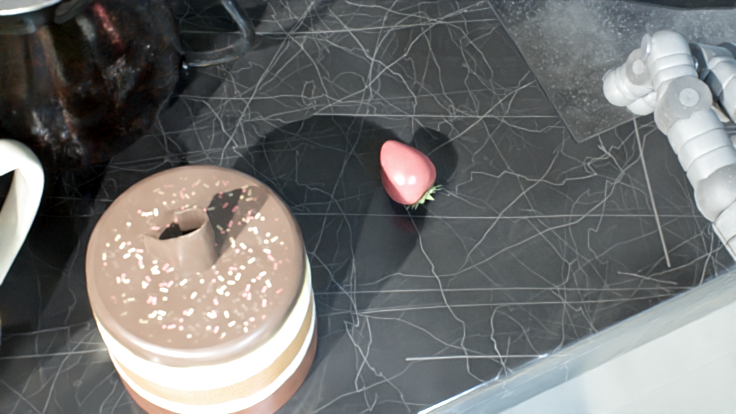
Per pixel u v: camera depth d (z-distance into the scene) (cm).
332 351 73.1
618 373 90.1
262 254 66.9
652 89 65.7
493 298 74.2
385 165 75.0
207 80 79.8
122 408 72.0
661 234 75.6
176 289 66.2
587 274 74.7
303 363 71.1
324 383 72.4
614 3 81.7
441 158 77.6
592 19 81.2
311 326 70.6
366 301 74.2
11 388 72.5
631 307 73.9
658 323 75.7
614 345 75.4
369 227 76.0
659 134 78.1
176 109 79.0
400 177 74.6
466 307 74.0
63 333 73.7
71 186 77.1
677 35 61.8
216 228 67.5
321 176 77.2
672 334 89.1
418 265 75.0
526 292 74.3
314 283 74.7
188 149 78.0
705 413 103.6
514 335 73.4
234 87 79.6
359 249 75.4
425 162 75.2
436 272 74.9
